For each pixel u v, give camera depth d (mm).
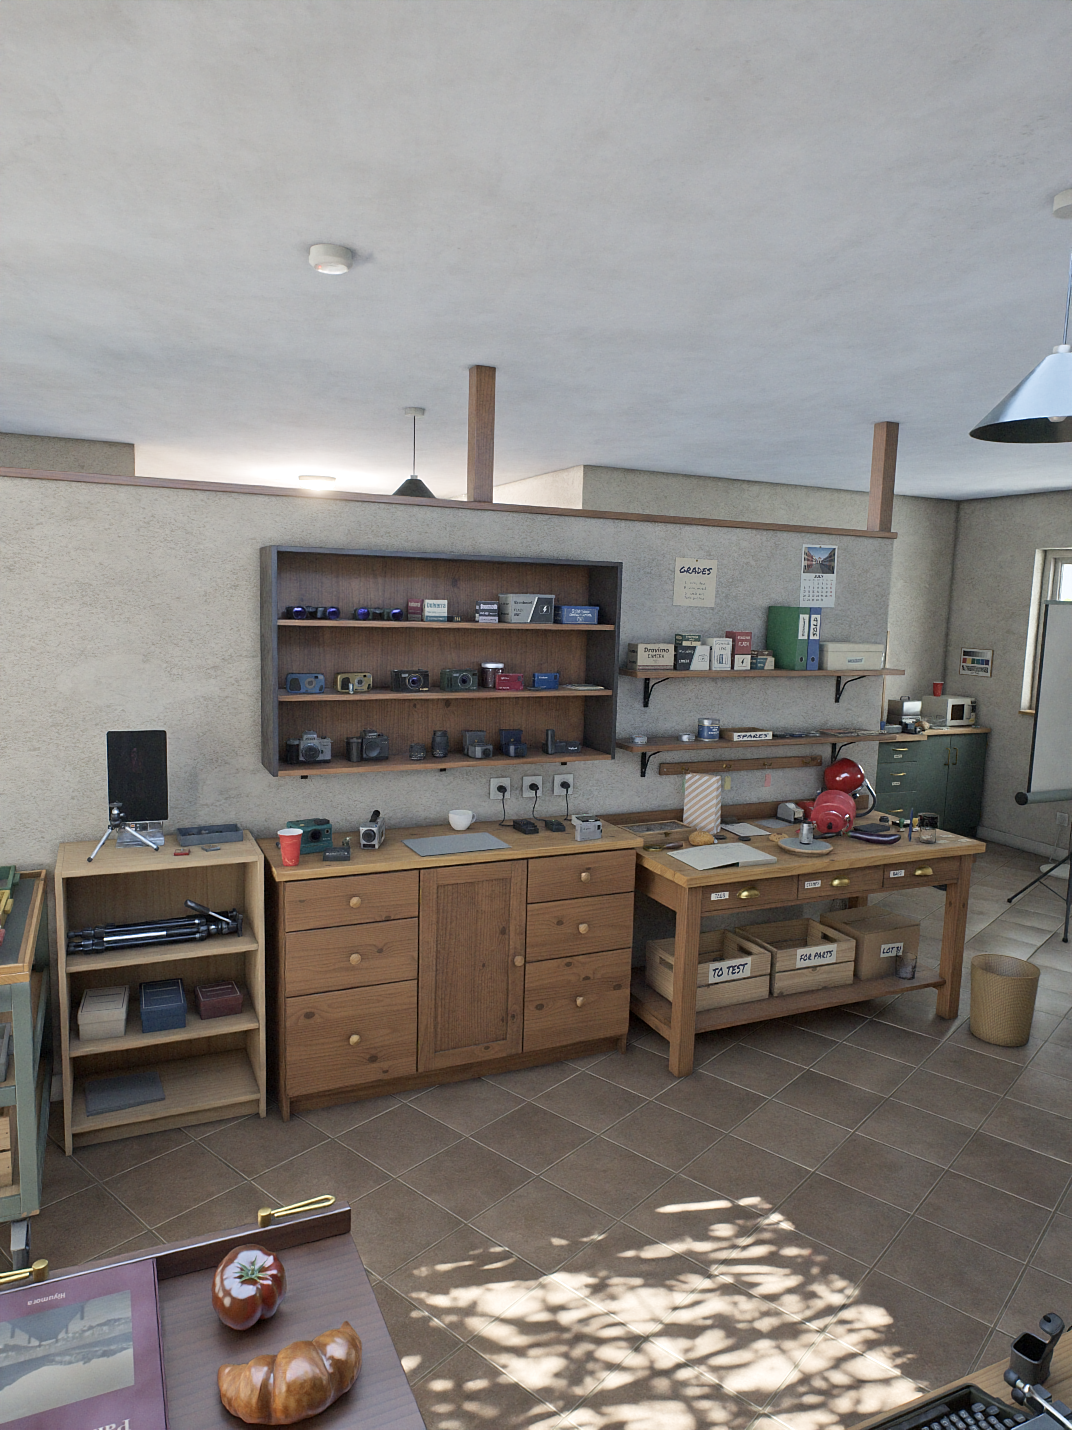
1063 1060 3739
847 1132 3182
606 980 3583
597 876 3507
